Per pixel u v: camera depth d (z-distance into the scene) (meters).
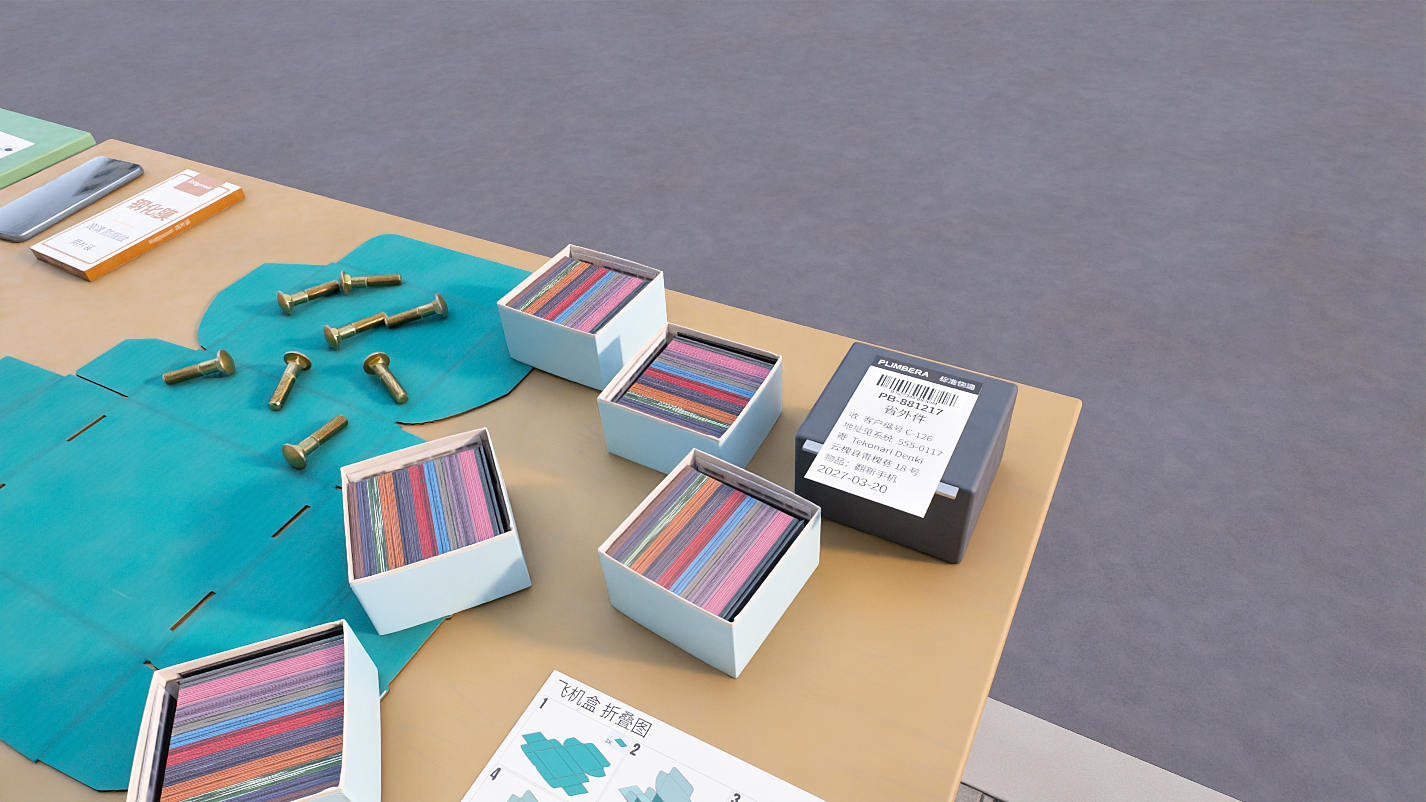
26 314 0.868
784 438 0.686
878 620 0.563
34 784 0.517
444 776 0.505
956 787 0.486
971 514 0.556
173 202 0.989
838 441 0.575
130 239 0.935
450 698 0.540
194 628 0.585
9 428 0.742
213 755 0.465
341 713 0.477
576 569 0.606
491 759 0.510
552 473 0.673
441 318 0.822
